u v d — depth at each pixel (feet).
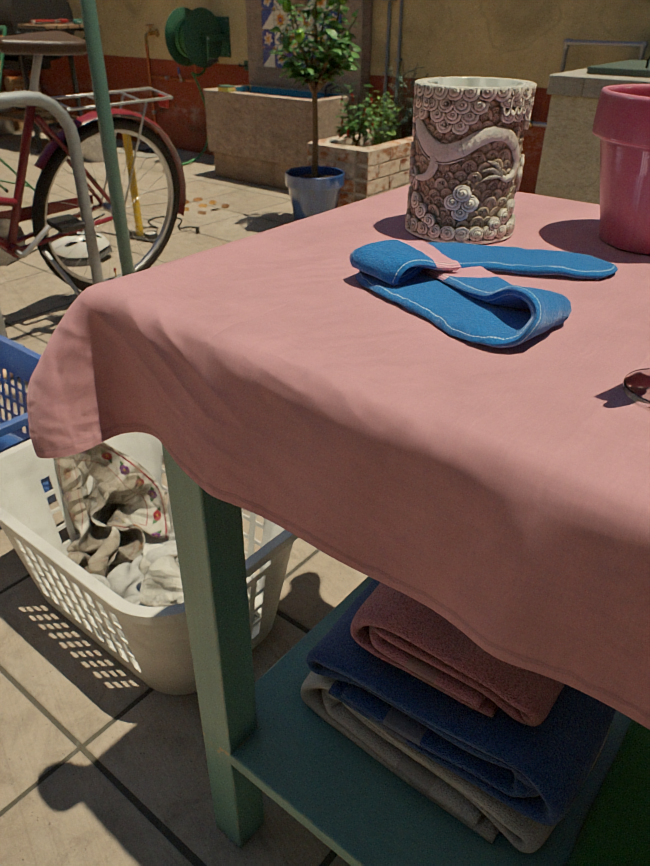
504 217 2.066
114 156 6.512
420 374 1.370
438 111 1.918
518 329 1.487
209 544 2.134
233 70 15.471
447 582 1.334
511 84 2.040
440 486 1.239
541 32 11.176
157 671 3.611
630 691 1.167
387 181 11.844
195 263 1.932
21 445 4.305
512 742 2.271
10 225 7.540
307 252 2.031
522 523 1.141
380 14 12.765
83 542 4.582
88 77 18.705
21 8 15.568
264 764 2.681
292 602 4.384
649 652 1.105
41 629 4.187
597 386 1.326
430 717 2.386
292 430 1.438
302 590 4.474
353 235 2.173
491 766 2.341
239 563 2.301
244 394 1.493
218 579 2.237
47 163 7.511
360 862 2.379
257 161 14.043
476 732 2.317
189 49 14.628
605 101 1.896
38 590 4.464
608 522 1.051
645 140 1.803
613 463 1.098
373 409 1.283
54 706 3.733
